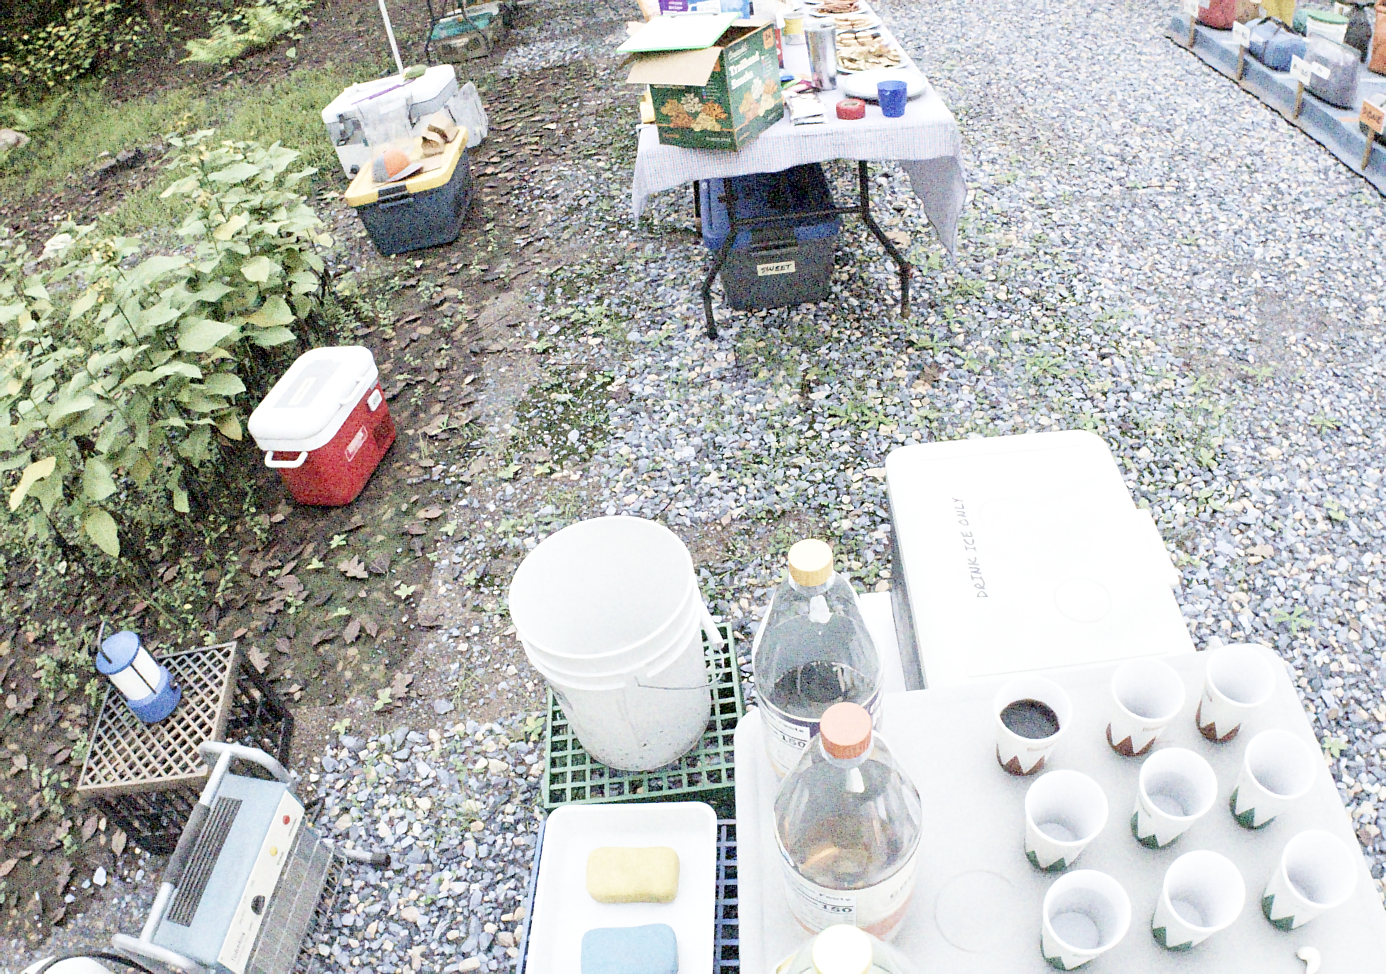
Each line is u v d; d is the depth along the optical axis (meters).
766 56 2.012
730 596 2.025
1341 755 1.467
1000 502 1.206
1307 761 0.690
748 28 2.038
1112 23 4.998
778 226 2.658
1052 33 4.880
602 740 1.366
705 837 1.314
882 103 2.055
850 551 2.083
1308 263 2.708
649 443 2.478
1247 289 2.630
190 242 2.462
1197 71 4.233
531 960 1.141
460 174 3.752
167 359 2.260
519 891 1.587
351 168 4.435
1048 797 0.755
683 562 1.341
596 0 7.007
